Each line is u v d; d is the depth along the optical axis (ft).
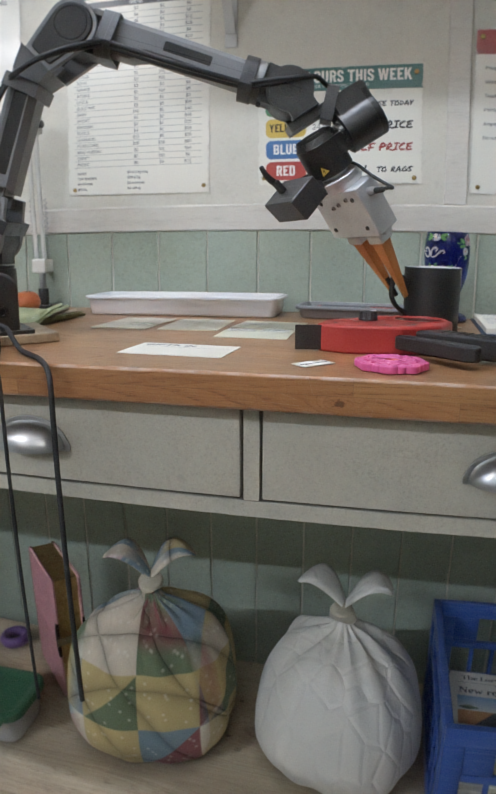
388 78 3.437
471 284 3.601
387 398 1.907
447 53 3.339
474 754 2.620
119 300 3.640
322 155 2.472
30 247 4.183
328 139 2.450
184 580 4.520
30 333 2.584
